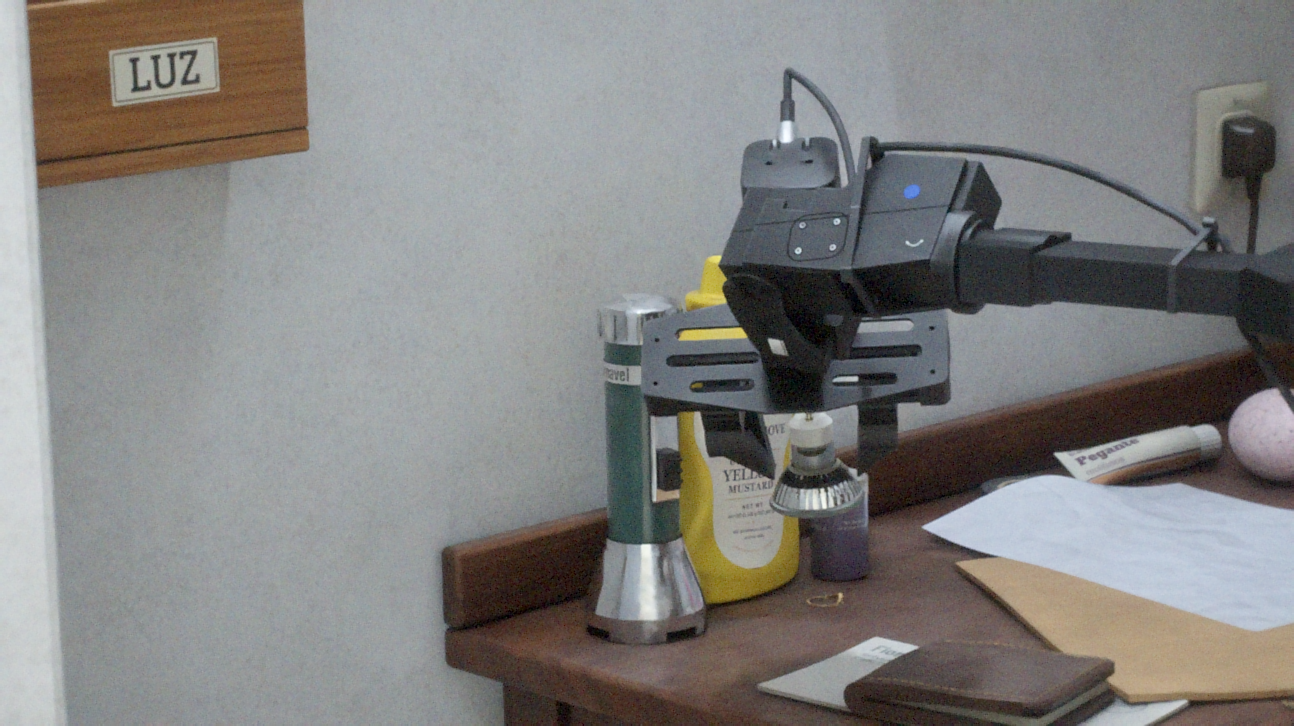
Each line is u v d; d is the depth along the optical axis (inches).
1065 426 83.49
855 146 78.12
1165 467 82.07
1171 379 86.38
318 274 67.21
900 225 56.90
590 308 72.74
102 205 63.25
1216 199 88.02
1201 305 53.90
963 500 80.19
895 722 63.08
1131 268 54.43
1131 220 86.04
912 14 78.90
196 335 65.25
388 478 69.29
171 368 64.93
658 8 72.94
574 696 67.39
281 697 68.06
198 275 65.08
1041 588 71.24
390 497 69.40
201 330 65.32
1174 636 67.52
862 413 62.68
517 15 70.04
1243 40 88.41
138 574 65.06
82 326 63.31
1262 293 52.61
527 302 71.39
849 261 56.84
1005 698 61.59
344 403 68.17
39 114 59.09
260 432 66.72
